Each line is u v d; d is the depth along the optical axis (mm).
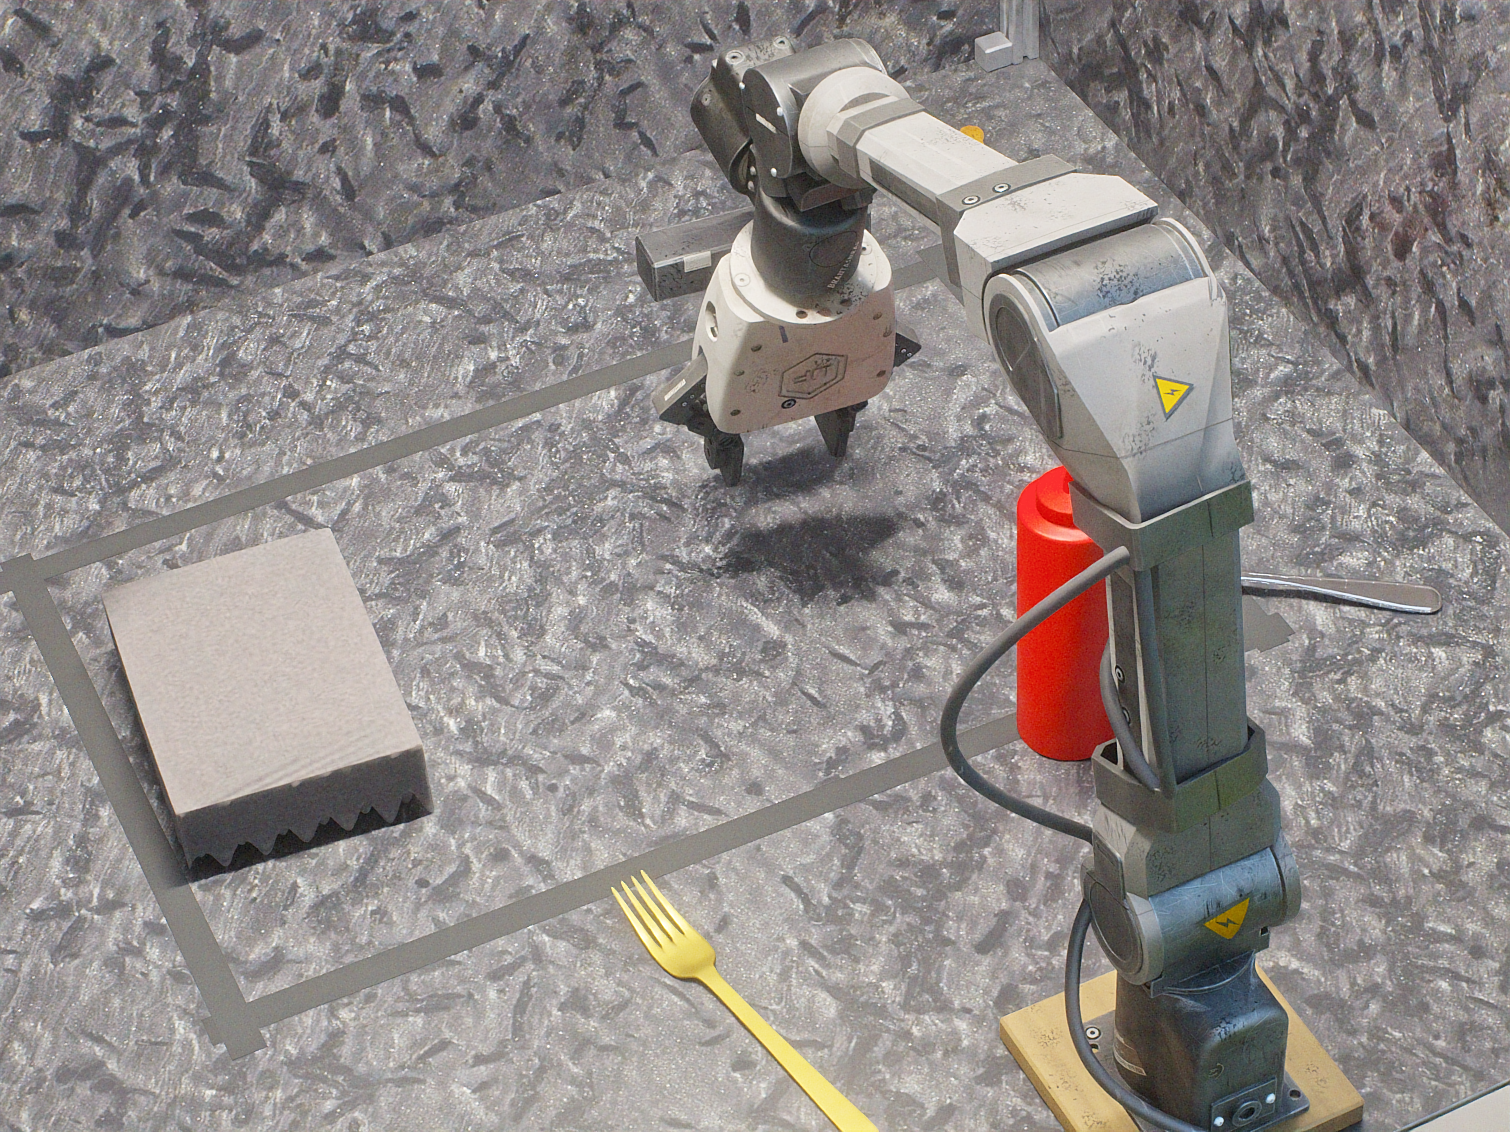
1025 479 1949
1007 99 2223
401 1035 1671
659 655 1858
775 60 1613
